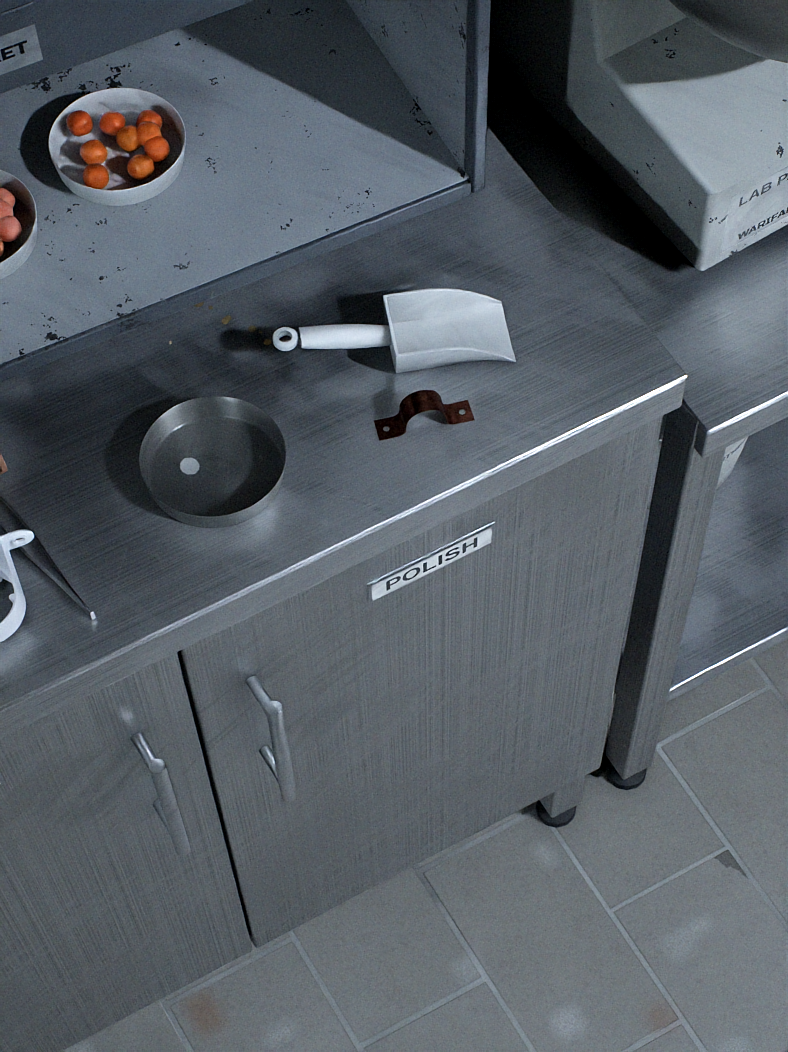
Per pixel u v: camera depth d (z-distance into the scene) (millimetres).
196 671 1489
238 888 1911
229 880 1857
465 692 1780
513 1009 2193
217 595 1411
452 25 1438
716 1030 2179
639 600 1945
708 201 1559
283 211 1534
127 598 1411
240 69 1600
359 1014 2193
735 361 1616
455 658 1709
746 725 2344
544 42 1646
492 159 1586
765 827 2286
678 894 2250
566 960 2217
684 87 1581
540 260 1540
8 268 1502
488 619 1678
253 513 1433
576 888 2255
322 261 1543
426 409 1448
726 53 1595
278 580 1426
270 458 1462
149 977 1956
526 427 1472
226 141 1566
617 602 1789
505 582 1636
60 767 1503
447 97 1512
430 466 1457
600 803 2302
